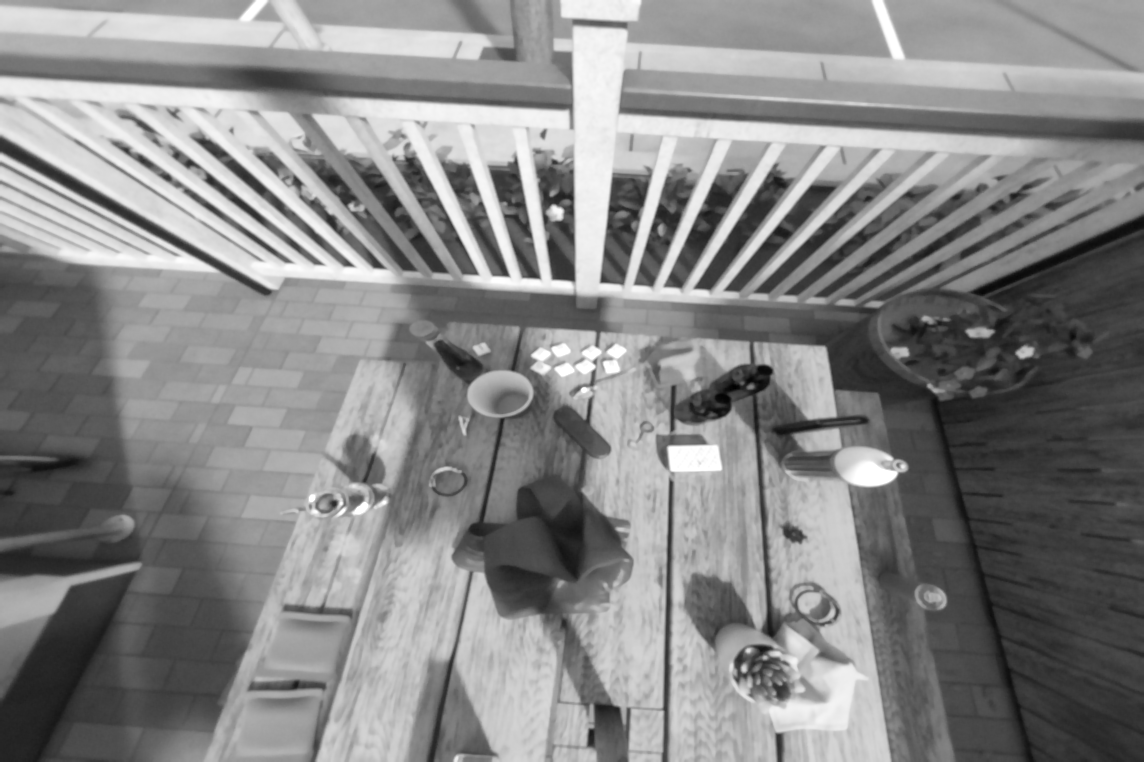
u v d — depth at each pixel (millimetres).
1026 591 1009
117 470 1226
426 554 491
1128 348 872
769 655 394
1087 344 762
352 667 442
